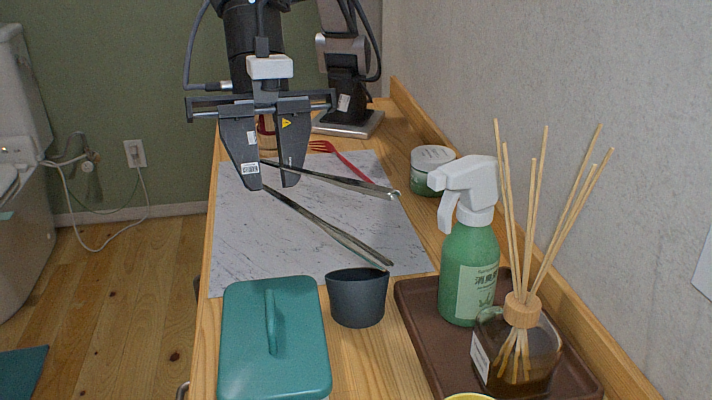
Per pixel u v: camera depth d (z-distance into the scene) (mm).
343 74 1042
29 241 1903
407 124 1118
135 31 1988
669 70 416
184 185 2309
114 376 1582
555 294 592
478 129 798
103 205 2286
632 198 473
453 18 855
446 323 596
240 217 801
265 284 576
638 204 466
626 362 487
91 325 1769
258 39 474
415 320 601
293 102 548
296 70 2164
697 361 416
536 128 628
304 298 556
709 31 376
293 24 2078
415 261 704
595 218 530
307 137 557
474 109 805
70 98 2058
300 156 553
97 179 2227
